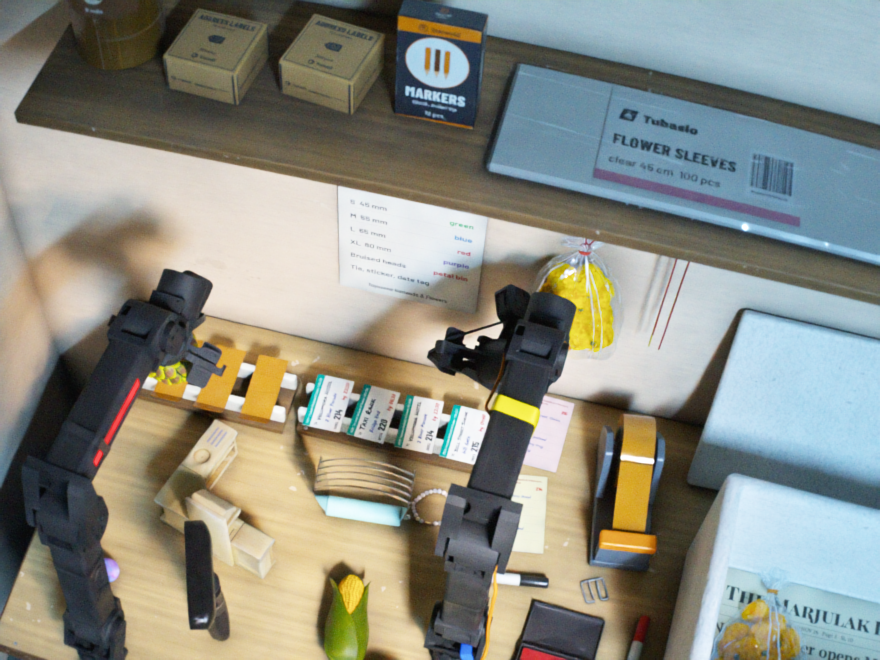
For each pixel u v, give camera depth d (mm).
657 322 1796
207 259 1933
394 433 1898
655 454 1841
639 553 1770
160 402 1946
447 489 1894
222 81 1320
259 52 1357
